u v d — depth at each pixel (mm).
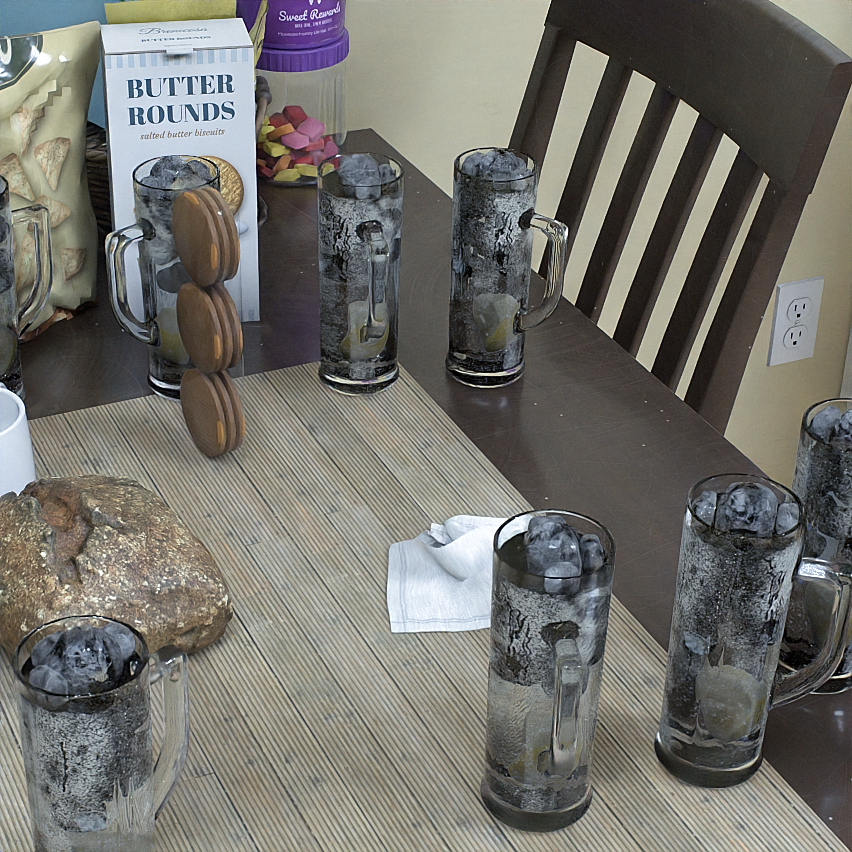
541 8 1987
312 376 1482
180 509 1317
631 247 2196
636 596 1248
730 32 1592
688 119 2142
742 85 1568
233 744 1107
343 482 1352
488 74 1998
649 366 2298
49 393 1455
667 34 1672
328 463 1373
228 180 1496
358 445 1396
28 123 1445
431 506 1328
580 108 2070
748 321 1529
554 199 2115
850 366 2427
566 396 1471
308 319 1570
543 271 1828
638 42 1705
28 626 1118
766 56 1539
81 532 1149
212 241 1262
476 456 1387
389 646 1190
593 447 1407
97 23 1462
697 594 1019
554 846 1040
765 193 1495
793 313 2351
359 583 1247
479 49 1979
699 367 1558
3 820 1047
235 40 1451
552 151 2082
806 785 1092
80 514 1153
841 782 1095
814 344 2395
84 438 1394
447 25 1948
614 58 1733
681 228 1652
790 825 1059
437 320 1574
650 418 1446
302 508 1322
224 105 1463
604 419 1443
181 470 1360
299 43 1729
